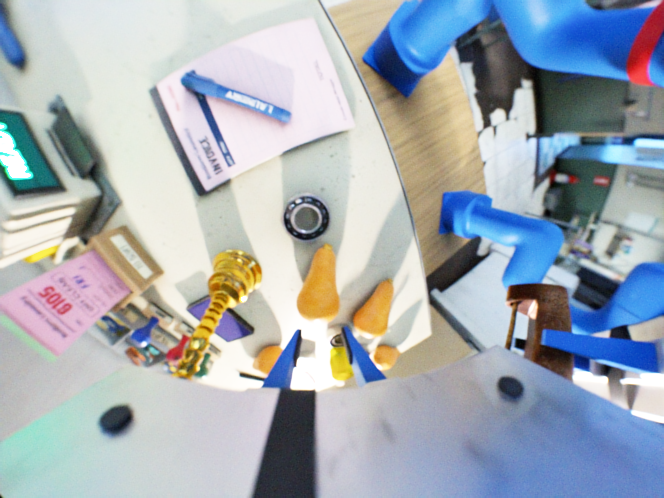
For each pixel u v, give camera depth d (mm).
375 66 219
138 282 133
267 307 252
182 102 104
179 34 70
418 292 335
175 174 139
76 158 66
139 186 127
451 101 278
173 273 185
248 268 198
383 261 269
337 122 158
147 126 104
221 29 83
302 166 179
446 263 1702
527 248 207
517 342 69
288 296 252
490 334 1099
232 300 166
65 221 70
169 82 89
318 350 341
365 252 252
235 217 182
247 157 152
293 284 245
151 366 208
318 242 225
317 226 190
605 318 89
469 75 847
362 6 156
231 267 179
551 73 729
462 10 74
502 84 915
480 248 1802
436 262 487
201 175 144
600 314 99
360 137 179
